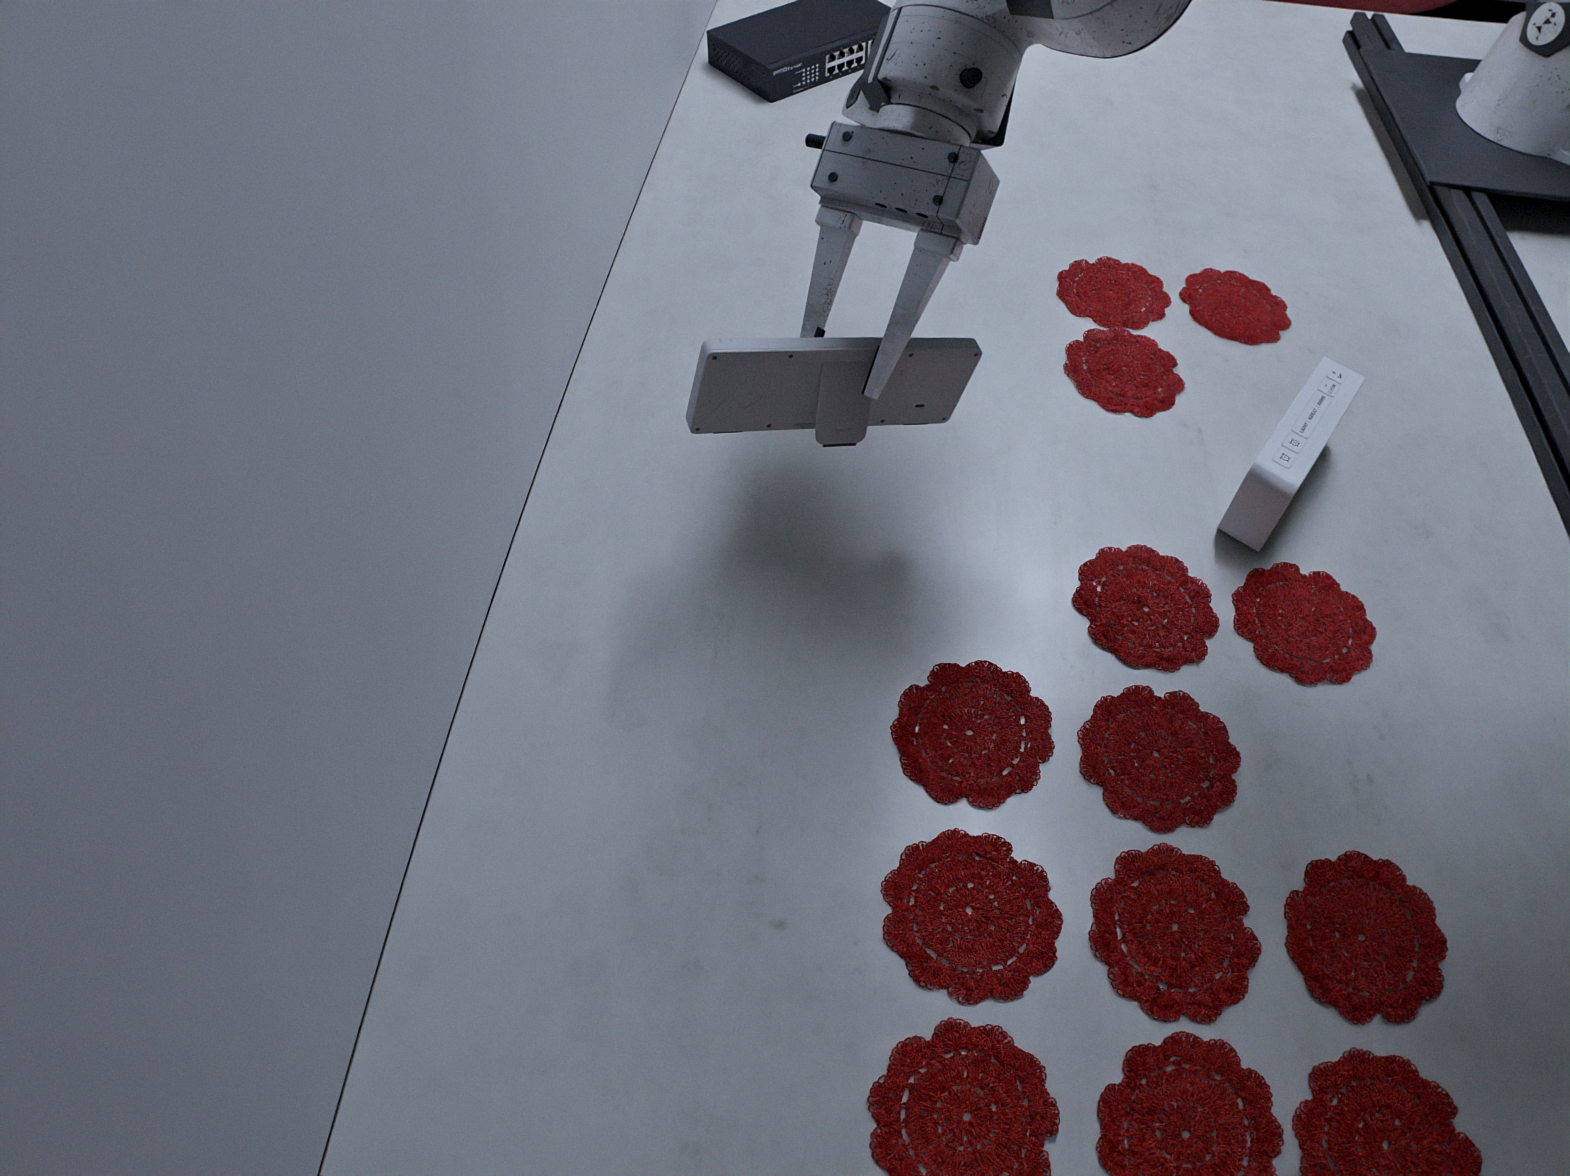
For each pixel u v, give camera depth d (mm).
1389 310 865
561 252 753
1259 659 657
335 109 414
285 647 432
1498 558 705
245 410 382
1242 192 968
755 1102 511
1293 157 1008
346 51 415
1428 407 794
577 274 801
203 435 357
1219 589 691
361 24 423
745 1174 490
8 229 256
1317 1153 484
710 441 772
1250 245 916
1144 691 643
